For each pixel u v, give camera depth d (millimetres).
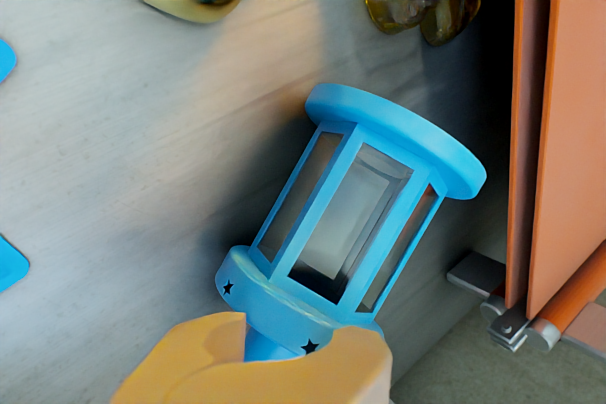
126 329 265
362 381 121
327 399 110
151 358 127
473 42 379
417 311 485
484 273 476
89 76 206
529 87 292
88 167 220
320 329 207
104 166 224
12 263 211
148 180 241
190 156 252
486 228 520
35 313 229
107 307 253
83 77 204
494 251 557
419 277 462
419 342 515
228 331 171
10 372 231
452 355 567
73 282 235
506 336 399
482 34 383
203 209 269
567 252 396
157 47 220
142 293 264
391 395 543
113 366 269
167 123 237
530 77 289
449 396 520
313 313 212
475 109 417
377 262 221
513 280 397
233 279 227
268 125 277
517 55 273
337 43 289
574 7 249
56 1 188
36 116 198
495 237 544
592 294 412
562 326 390
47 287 228
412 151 217
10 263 210
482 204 492
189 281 282
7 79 187
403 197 220
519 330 401
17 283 218
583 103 303
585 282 418
